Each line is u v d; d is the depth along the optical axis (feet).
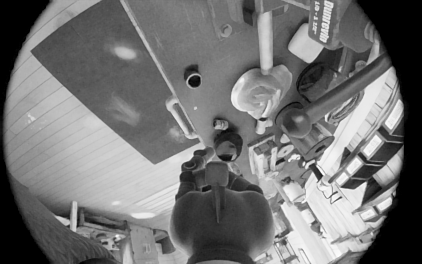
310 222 4.974
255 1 0.642
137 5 0.728
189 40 0.932
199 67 1.072
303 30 1.041
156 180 7.429
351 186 2.151
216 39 0.978
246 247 0.455
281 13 0.752
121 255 8.614
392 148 1.457
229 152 1.613
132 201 8.073
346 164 1.881
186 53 0.980
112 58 3.419
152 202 8.825
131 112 4.533
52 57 2.941
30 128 3.743
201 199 0.581
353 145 2.371
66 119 3.990
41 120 3.736
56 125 3.990
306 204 5.248
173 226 0.544
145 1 0.728
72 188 5.903
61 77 3.273
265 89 1.194
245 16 0.764
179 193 0.639
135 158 5.929
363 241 2.544
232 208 0.523
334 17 0.370
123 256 8.558
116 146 5.226
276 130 1.971
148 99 4.433
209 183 0.444
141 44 3.436
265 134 1.948
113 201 7.501
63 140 4.371
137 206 8.630
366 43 0.381
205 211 0.527
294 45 1.100
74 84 3.481
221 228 0.475
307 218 5.069
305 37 1.058
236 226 0.483
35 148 4.182
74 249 0.335
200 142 6.528
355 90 0.301
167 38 0.884
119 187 6.863
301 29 1.049
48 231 0.325
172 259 14.693
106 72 3.576
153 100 4.508
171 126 5.406
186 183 0.679
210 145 1.728
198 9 0.830
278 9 0.743
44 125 3.855
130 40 3.304
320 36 0.443
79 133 4.414
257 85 1.165
